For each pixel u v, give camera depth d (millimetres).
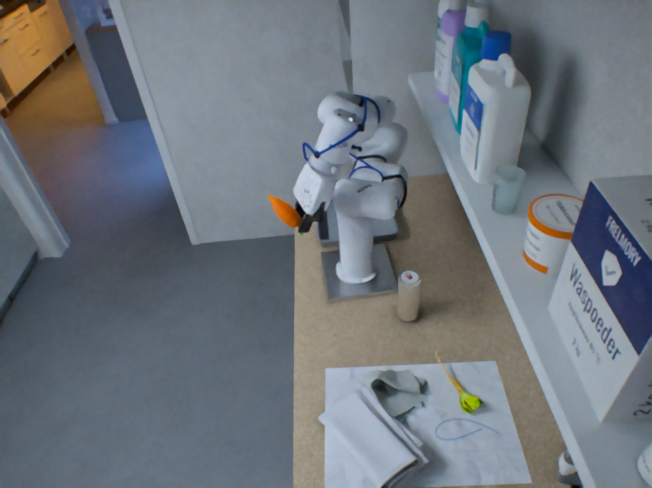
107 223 3344
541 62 1041
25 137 4549
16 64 5136
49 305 2775
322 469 1008
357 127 1031
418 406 1089
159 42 2258
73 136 4458
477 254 1458
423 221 1600
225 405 2182
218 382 2279
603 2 789
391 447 963
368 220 1300
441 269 1424
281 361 2339
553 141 1023
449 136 1136
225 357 2387
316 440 1058
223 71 2363
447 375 1152
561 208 743
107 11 4468
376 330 1274
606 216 538
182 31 2229
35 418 2210
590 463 546
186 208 2887
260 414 2133
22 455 2073
